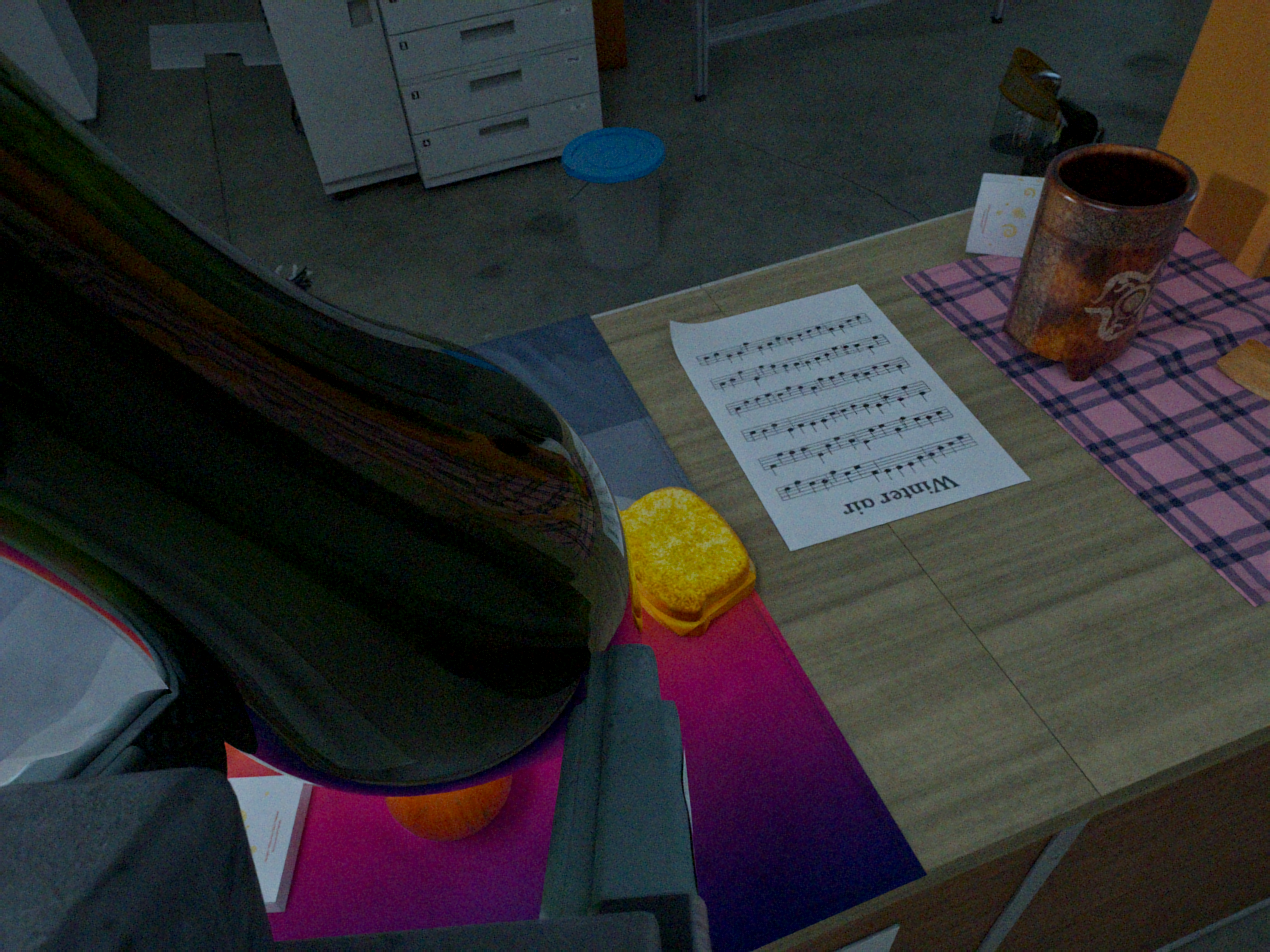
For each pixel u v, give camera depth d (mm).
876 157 2893
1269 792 767
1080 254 733
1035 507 725
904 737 602
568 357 895
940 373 840
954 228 997
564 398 854
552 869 106
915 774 584
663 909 94
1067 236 732
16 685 681
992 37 3418
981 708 612
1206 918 1178
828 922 544
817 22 3636
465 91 2737
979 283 922
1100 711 604
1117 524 707
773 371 857
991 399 812
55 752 641
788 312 917
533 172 2993
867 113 3094
